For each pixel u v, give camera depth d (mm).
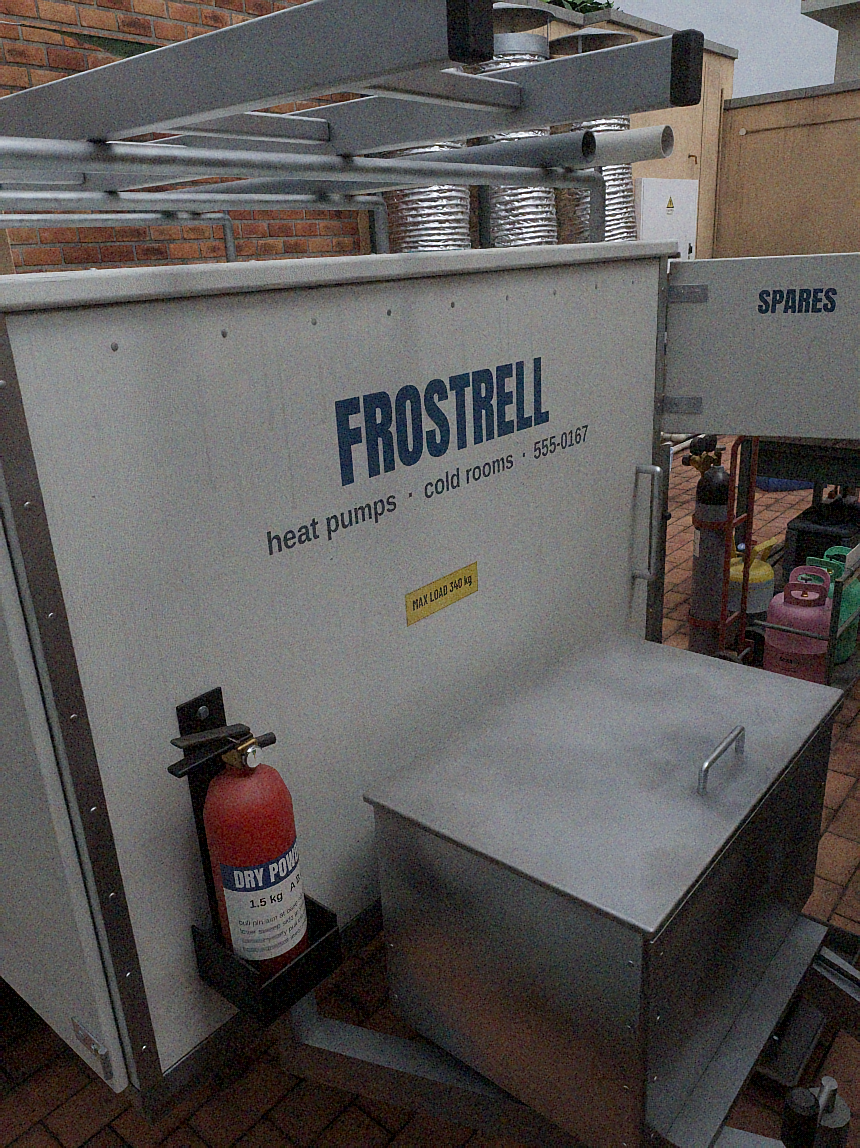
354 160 1168
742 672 1405
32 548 813
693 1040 1089
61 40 4403
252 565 1022
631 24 7753
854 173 8891
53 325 792
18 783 937
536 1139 1161
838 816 2582
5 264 4466
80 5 4447
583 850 1013
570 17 7484
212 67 762
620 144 1466
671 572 4539
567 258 1381
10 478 785
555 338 1419
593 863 991
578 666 1455
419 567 1260
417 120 1065
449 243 5843
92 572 867
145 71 817
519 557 1457
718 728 1249
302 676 1119
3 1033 1997
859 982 1290
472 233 6631
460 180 1338
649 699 1338
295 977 1017
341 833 1236
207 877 1053
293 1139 1723
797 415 1682
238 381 959
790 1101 823
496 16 6130
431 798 1125
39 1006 1137
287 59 707
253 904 982
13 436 780
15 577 831
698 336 1710
